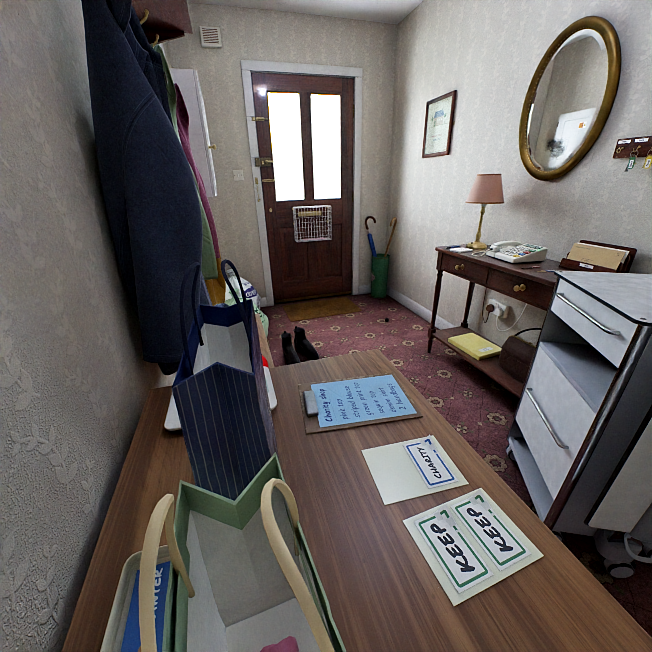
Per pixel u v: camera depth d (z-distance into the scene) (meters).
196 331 0.405
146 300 0.670
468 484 0.460
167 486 0.471
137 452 0.535
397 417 0.596
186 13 1.090
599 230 1.359
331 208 3.023
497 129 1.785
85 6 0.533
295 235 3.034
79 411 0.450
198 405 0.301
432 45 2.176
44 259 0.419
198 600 0.215
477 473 0.477
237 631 0.308
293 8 2.251
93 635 0.306
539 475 1.163
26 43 0.432
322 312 3.025
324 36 2.423
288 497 0.167
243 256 2.970
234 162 2.619
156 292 0.676
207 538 0.237
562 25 1.347
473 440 1.486
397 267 3.186
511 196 1.772
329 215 3.046
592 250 1.323
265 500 0.126
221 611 0.295
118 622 0.312
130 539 0.398
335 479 0.477
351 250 3.268
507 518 0.409
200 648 0.200
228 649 0.294
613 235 1.308
